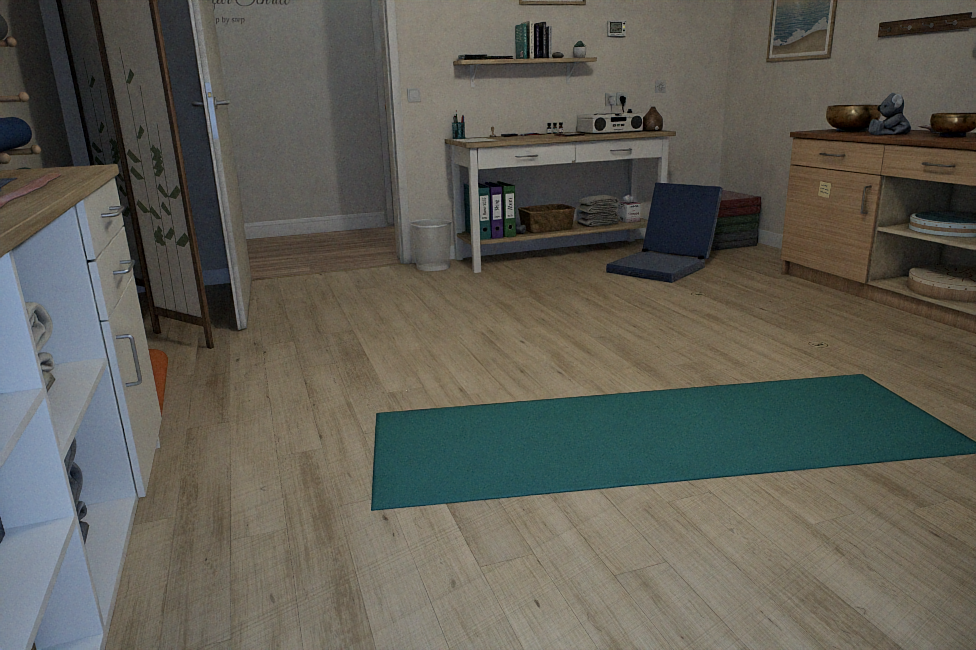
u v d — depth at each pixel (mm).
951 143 3001
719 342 3072
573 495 1961
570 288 3962
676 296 3751
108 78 3045
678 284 3972
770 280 3992
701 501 1915
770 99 4651
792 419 2348
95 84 3610
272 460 2201
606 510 1887
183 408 2590
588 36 4608
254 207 5567
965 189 3472
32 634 1004
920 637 1432
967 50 3387
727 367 2802
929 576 1604
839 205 3619
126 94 3020
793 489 1957
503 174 4691
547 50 4424
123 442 1778
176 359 3078
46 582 1102
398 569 1681
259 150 5458
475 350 3070
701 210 4327
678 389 2604
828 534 1761
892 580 1594
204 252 4221
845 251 3621
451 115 4465
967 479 1980
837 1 4053
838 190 3612
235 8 5130
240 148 5410
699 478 2019
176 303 3258
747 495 1936
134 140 3082
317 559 1727
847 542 1728
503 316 3514
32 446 1220
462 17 4315
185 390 2749
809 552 1696
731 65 4965
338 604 1573
